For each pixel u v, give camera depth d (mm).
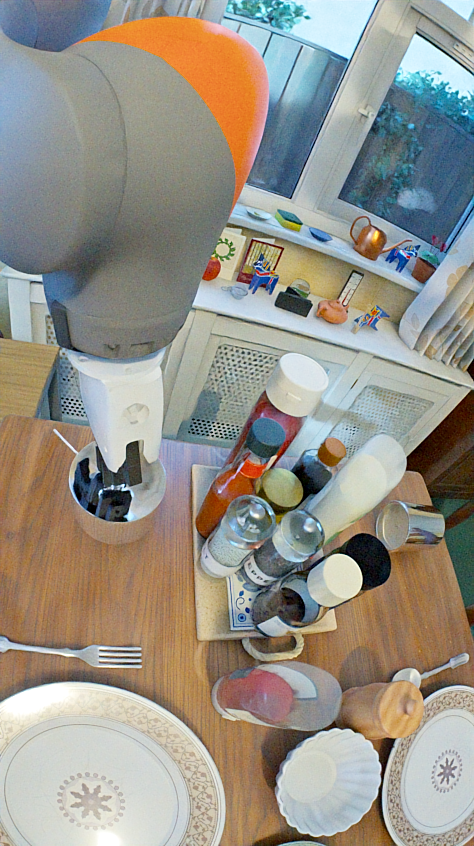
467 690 367
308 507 396
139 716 278
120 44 89
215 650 363
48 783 206
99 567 385
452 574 530
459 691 366
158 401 263
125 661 322
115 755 249
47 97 78
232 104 118
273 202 1049
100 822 194
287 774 273
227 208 166
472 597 1406
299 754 289
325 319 1073
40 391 705
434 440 1534
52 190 100
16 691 263
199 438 1376
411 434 1424
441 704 352
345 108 797
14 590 332
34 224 110
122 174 109
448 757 304
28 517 391
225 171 138
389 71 697
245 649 363
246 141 137
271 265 1026
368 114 786
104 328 192
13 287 813
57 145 88
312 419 1306
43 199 102
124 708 278
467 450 1333
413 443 1471
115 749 253
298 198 1039
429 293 1027
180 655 349
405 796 262
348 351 1067
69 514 414
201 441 1391
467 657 421
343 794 253
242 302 981
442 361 1221
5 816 162
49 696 260
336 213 1096
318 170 963
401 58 660
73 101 81
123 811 209
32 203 103
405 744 308
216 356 1275
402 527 503
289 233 981
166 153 114
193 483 488
